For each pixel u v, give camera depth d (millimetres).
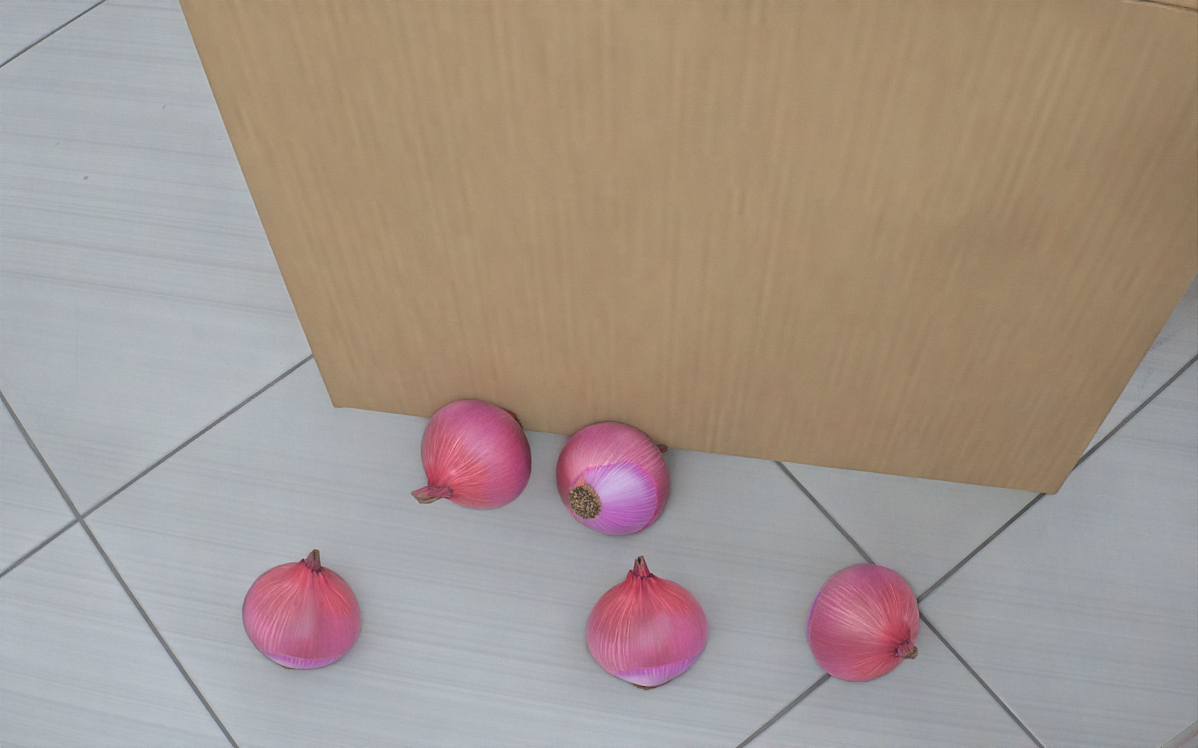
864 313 844
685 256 817
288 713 969
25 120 1179
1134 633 985
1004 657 980
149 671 981
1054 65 630
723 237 794
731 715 966
